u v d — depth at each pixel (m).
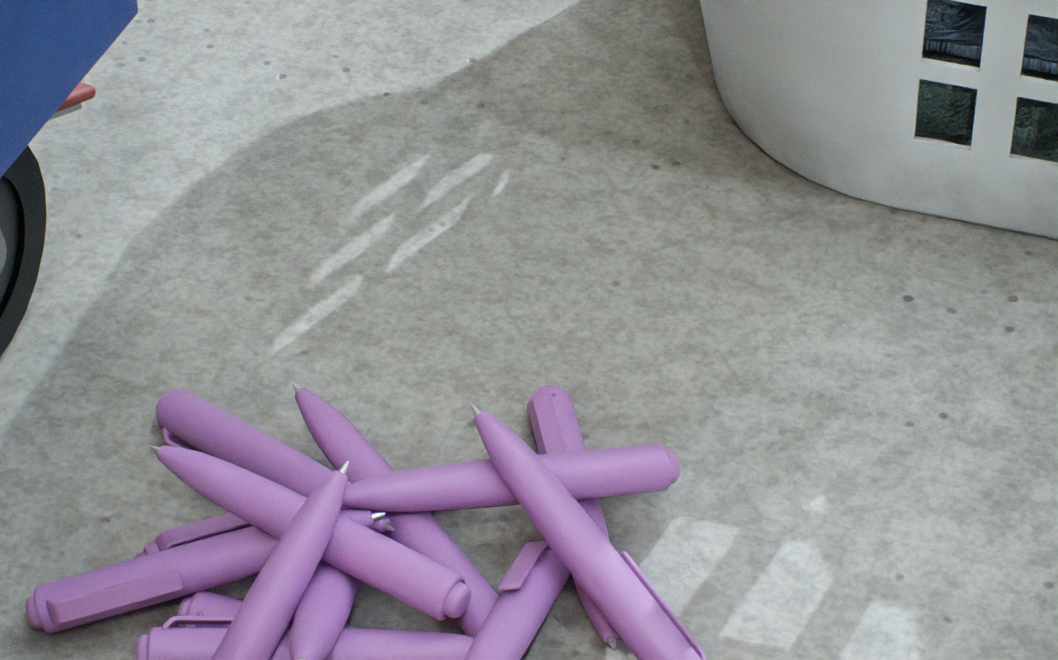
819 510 0.861
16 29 0.770
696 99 1.026
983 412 0.895
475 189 0.985
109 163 0.998
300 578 0.772
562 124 1.015
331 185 0.988
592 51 1.050
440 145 1.005
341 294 0.942
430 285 0.945
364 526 0.796
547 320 0.931
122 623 0.826
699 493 0.867
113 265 0.954
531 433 0.889
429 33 1.059
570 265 0.953
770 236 0.964
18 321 0.916
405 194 0.984
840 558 0.845
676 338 0.923
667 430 0.889
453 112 1.021
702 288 0.943
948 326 0.927
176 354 0.919
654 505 0.863
